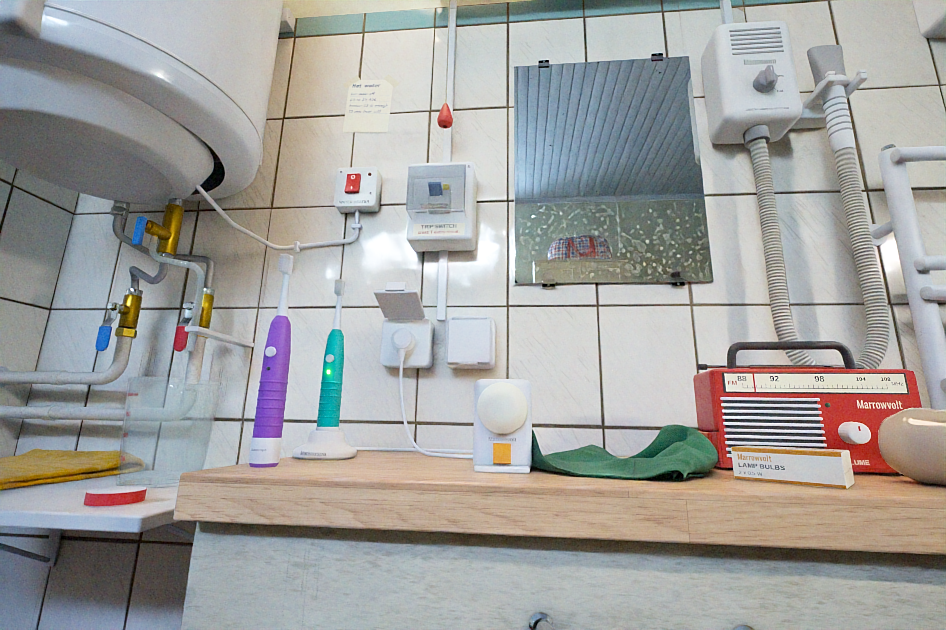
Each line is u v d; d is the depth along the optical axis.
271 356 0.480
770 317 0.753
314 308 0.839
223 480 0.396
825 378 0.523
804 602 0.358
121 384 0.840
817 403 0.519
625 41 0.907
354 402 0.788
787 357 0.735
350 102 0.936
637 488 0.363
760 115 0.751
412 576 0.390
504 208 0.847
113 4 0.548
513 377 0.771
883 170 0.727
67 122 0.561
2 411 0.773
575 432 0.741
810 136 0.820
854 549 0.337
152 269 0.891
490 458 0.466
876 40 0.852
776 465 0.411
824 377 0.523
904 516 0.339
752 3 0.898
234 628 0.395
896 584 0.354
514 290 0.807
